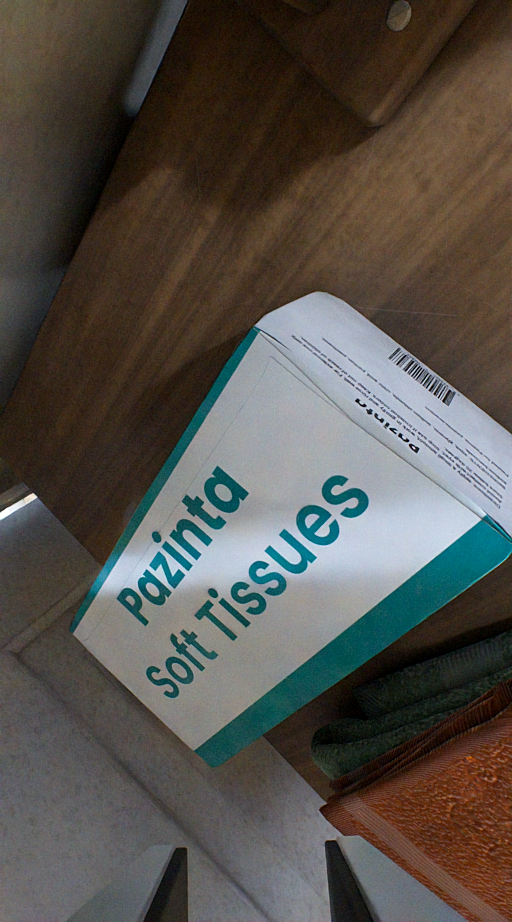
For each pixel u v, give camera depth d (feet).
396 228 0.741
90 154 0.957
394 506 0.642
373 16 0.617
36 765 1.626
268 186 0.798
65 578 2.036
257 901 1.735
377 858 0.255
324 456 0.659
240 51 0.744
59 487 1.302
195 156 0.831
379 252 0.764
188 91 0.797
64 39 0.746
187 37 0.768
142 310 0.989
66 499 1.308
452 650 0.968
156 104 0.827
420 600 0.676
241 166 0.805
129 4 0.781
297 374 0.634
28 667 1.802
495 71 0.628
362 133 0.715
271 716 0.898
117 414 1.120
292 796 1.971
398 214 0.733
